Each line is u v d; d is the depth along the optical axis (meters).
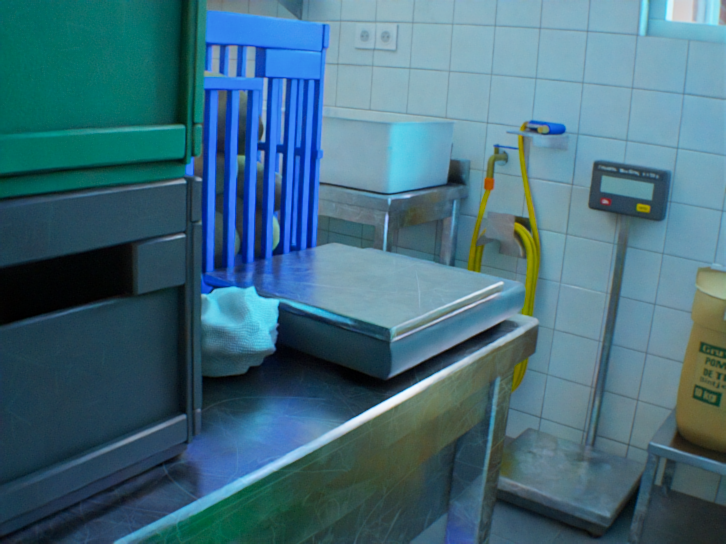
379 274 0.706
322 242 2.819
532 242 2.259
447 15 2.354
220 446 0.473
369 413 0.537
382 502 0.693
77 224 0.356
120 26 0.356
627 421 2.225
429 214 2.287
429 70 2.429
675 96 1.980
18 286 0.535
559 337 2.318
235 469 0.447
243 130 0.747
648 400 2.174
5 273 0.543
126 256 0.395
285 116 0.780
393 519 0.719
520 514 2.022
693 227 2.014
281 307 0.624
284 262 0.727
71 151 0.342
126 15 0.358
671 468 2.094
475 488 0.788
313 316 0.603
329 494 0.554
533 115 2.245
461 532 0.808
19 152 0.320
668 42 1.962
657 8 2.016
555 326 2.320
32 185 0.335
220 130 0.742
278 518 0.508
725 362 1.708
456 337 0.652
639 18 1.997
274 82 0.749
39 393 0.363
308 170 0.819
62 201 0.346
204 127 0.695
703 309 1.737
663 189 1.973
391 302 0.623
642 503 1.855
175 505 0.403
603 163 2.063
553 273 2.295
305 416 0.523
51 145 0.333
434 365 0.630
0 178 0.321
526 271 2.349
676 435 1.858
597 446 2.297
